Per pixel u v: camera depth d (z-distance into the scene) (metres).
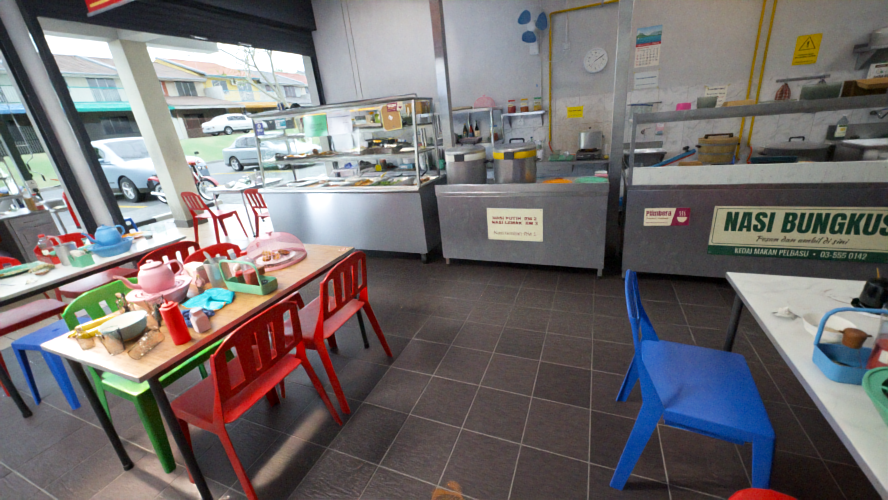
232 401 1.461
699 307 2.517
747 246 2.515
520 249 3.182
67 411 2.110
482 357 2.224
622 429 1.652
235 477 1.603
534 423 1.727
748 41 3.741
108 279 2.938
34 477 1.700
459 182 3.276
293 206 4.002
